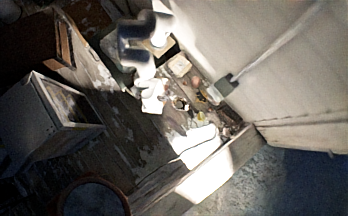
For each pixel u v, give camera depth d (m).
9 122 1.096
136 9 1.640
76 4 2.289
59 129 1.083
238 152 0.973
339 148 0.492
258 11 0.510
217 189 1.359
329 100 0.465
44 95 1.134
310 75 0.481
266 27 0.521
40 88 1.146
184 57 1.258
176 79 1.223
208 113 1.166
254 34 0.590
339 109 0.447
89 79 2.049
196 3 0.765
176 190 0.935
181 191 0.933
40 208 1.722
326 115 0.503
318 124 0.535
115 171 1.813
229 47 0.781
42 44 1.681
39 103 1.122
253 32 0.589
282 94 0.654
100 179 0.885
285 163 1.330
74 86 2.034
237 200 1.256
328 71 0.423
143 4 1.381
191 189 0.934
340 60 0.367
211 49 0.928
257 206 1.207
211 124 1.149
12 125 1.091
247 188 1.282
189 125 1.151
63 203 0.867
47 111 1.118
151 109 1.038
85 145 1.880
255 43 0.611
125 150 1.861
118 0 2.028
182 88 1.208
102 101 1.987
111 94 2.004
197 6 0.772
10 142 1.064
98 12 2.247
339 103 0.438
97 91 2.014
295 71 0.532
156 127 1.910
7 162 1.418
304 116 0.604
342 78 0.385
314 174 1.400
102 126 1.788
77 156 1.853
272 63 0.598
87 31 2.186
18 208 1.522
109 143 1.880
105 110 1.963
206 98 1.179
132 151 1.858
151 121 1.930
